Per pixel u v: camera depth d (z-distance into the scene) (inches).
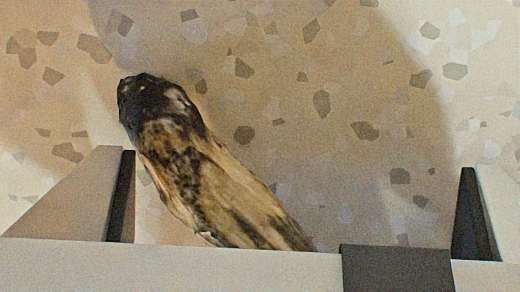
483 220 8.69
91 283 6.49
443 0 9.34
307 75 9.49
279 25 9.42
